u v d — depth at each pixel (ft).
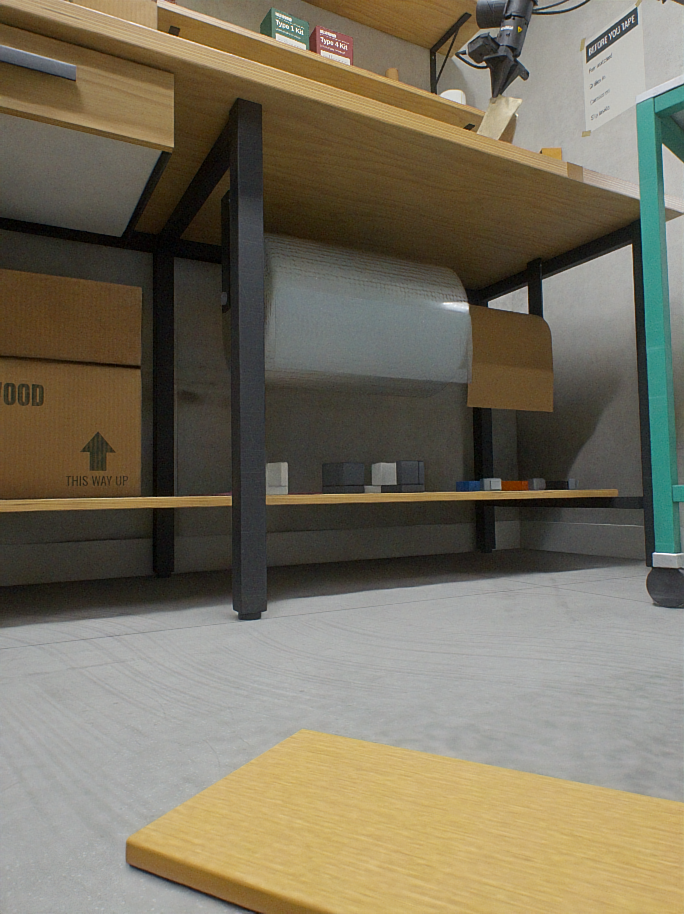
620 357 6.168
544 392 5.607
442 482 6.845
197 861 1.069
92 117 3.058
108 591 4.463
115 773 1.530
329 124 3.758
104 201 3.890
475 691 2.109
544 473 7.008
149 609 3.730
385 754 1.491
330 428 6.245
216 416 5.709
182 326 5.612
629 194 4.756
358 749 1.523
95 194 3.798
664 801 1.247
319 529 6.124
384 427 6.540
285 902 0.975
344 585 4.567
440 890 0.980
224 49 5.348
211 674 2.359
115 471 3.829
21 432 3.602
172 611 3.653
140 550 5.294
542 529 6.971
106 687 2.220
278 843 1.119
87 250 5.274
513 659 2.499
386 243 5.571
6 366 3.585
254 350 3.441
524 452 7.279
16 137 3.184
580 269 6.608
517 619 3.270
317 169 4.278
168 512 5.185
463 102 6.590
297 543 5.965
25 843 1.226
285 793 1.306
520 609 3.541
